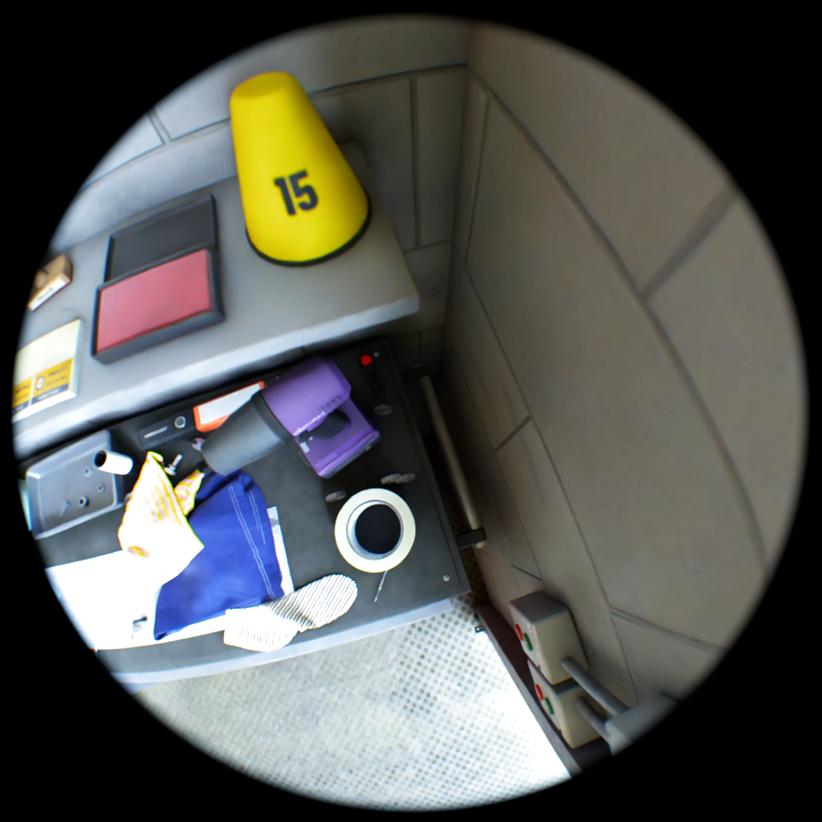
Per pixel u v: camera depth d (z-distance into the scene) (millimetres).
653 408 205
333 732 1200
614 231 190
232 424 338
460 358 650
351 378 617
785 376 116
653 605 254
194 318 237
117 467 520
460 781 1120
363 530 537
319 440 493
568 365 291
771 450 131
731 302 133
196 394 651
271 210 230
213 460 337
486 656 1274
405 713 1218
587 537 347
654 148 141
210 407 581
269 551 526
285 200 223
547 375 334
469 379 632
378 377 535
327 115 283
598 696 321
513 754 1148
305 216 236
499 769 1130
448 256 517
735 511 159
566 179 213
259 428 339
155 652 484
